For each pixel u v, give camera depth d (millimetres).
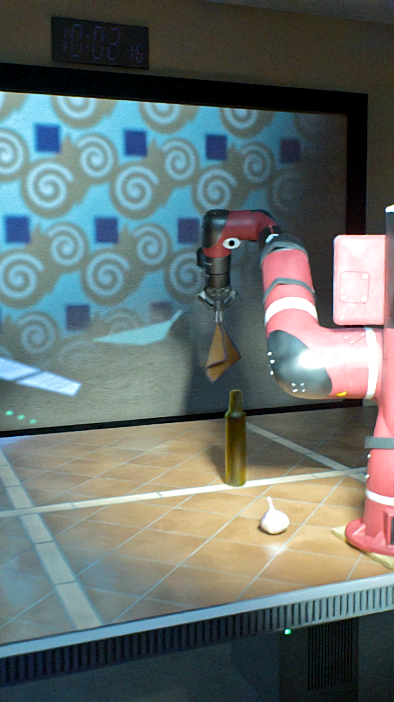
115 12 2949
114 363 3075
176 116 3068
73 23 2865
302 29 3248
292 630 2013
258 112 3198
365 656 2342
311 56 3276
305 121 3282
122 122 2990
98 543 1453
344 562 1351
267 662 2073
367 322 1413
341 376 1423
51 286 2951
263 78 3204
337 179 3368
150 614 1158
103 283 3025
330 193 3362
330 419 2568
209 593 1230
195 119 3099
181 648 1142
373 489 1399
